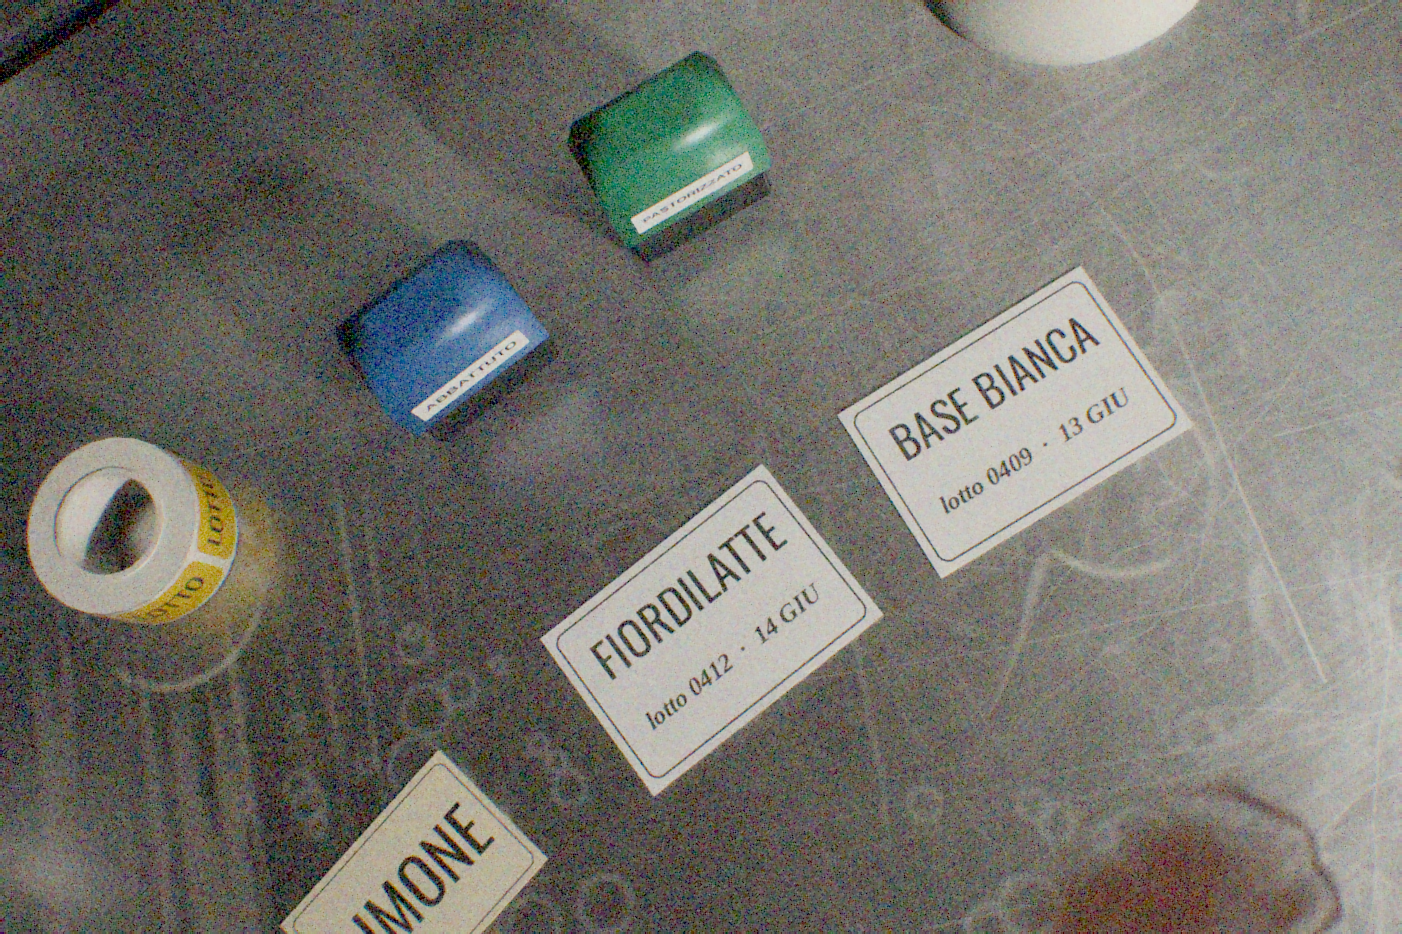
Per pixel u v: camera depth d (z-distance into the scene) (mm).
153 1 697
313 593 626
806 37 641
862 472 599
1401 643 555
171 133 681
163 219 673
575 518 614
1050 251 605
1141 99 612
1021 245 608
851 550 594
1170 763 559
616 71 652
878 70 633
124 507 644
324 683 617
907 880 565
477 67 663
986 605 581
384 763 606
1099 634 572
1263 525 571
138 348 662
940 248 613
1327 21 607
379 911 593
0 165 692
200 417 650
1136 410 586
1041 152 614
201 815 614
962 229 613
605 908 581
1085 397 590
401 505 627
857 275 616
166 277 667
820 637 588
